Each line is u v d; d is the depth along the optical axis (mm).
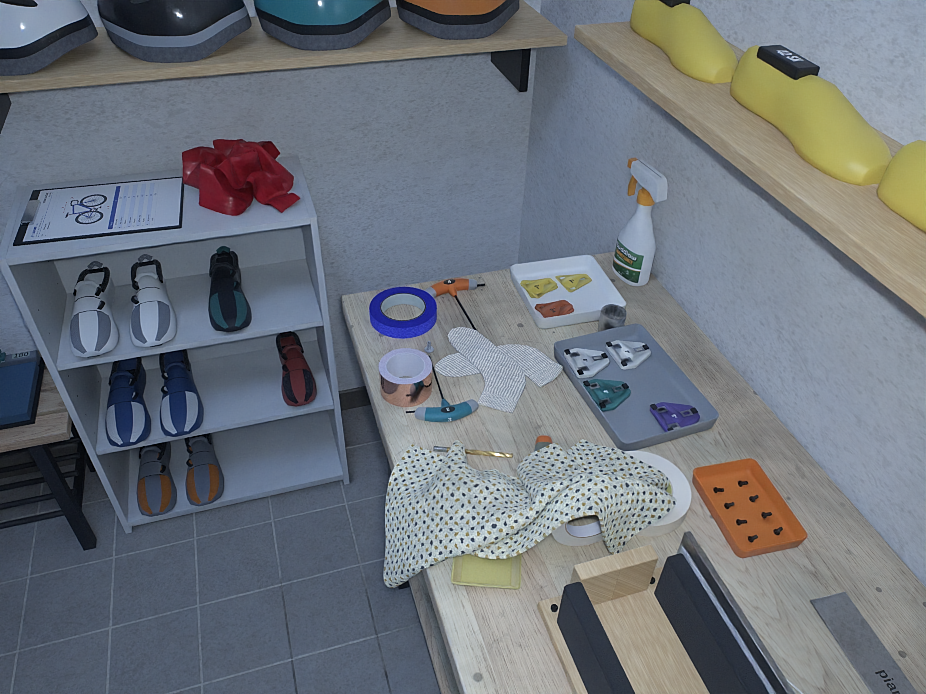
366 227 1973
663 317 1323
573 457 1032
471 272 2181
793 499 1019
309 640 1783
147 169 1696
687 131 1255
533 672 825
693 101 933
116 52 1375
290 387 1910
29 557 1937
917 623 882
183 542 1983
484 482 940
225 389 1963
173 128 1655
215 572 1917
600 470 927
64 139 1600
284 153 1771
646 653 830
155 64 1334
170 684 1694
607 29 1141
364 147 1824
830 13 919
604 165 1566
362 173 1867
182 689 1686
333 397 1908
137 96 1589
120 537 1990
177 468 2117
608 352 1243
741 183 1143
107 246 1458
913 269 654
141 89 1582
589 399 1125
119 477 1978
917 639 866
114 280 1817
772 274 1112
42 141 1589
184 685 1693
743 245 1166
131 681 1697
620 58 1045
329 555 1964
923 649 857
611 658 742
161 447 2074
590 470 1016
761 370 1179
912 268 655
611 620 859
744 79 909
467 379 1187
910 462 925
